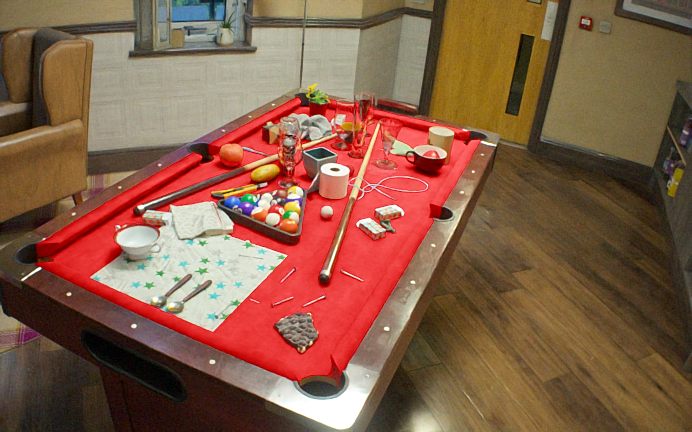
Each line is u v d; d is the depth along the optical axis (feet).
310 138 7.036
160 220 4.986
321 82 12.242
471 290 8.881
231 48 10.985
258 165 6.241
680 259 9.152
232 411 3.429
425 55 14.808
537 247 10.271
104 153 11.134
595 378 7.237
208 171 6.086
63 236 4.477
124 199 5.126
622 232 11.158
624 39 12.422
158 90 10.969
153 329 3.626
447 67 15.041
